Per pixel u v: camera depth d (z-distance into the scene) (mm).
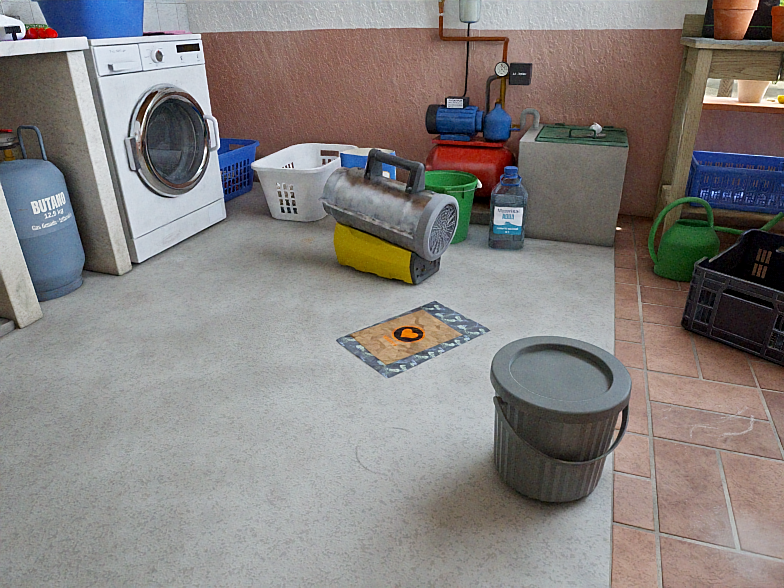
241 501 1108
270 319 1795
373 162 1974
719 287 1568
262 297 1940
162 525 1052
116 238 2077
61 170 1990
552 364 1109
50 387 1464
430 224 1844
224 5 2949
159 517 1070
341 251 2109
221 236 2505
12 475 1168
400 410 1367
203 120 2366
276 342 1665
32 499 1108
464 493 1122
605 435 1018
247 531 1041
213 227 2618
